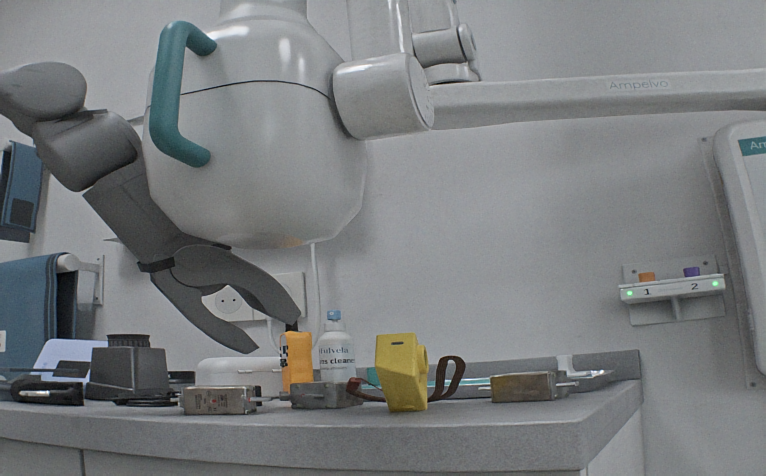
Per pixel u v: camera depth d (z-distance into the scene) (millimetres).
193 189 391
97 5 1386
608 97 678
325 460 388
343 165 439
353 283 921
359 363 886
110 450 461
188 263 509
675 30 815
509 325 816
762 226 631
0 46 1545
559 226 822
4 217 1145
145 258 516
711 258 726
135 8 1313
